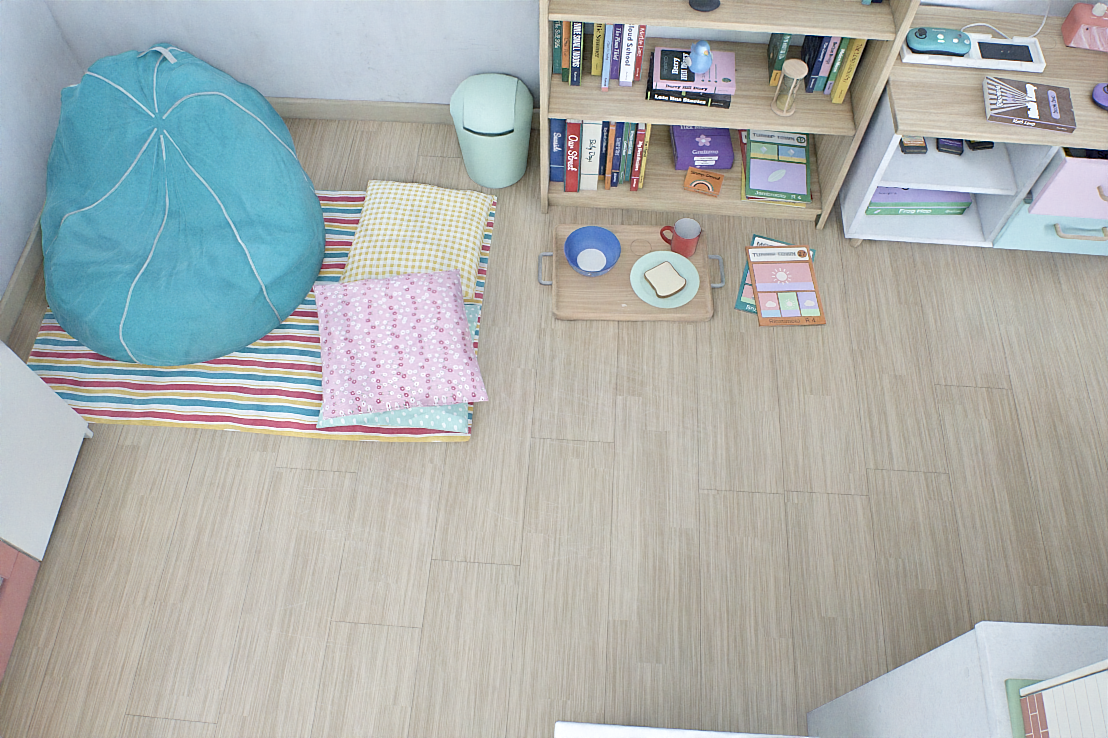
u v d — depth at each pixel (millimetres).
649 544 1886
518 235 2295
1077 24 1886
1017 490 1946
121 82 1944
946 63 1901
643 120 2015
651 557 1872
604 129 2130
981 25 1978
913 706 1198
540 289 2211
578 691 1737
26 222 2195
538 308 2183
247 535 1893
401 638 1787
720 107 2022
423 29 2212
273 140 2019
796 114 2016
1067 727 863
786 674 1752
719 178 2265
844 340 2140
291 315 2164
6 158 2096
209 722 1703
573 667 1760
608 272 2230
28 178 2190
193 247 2046
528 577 1851
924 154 2037
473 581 1846
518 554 1875
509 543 1887
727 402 2055
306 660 1764
